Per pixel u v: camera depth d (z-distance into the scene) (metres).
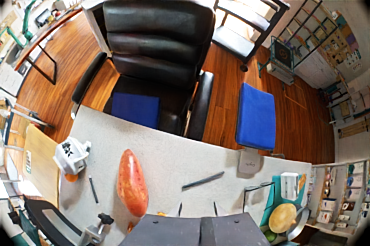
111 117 0.363
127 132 0.355
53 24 0.520
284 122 1.311
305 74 1.551
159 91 0.658
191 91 0.748
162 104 0.639
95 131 0.340
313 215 0.585
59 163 0.189
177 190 0.319
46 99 1.001
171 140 0.365
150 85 0.667
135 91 0.641
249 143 0.348
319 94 1.623
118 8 0.294
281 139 1.225
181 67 0.531
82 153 0.250
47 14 0.857
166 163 0.342
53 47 1.323
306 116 1.432
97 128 0.344
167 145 0.359
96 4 0.460
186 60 0.491
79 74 1.185
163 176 0.328
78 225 0.206
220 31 1.428
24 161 0.253
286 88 1.529
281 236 0.256
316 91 1.773
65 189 0.248
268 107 0.399
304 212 0.258
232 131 1.181
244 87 0.403
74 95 0.416
